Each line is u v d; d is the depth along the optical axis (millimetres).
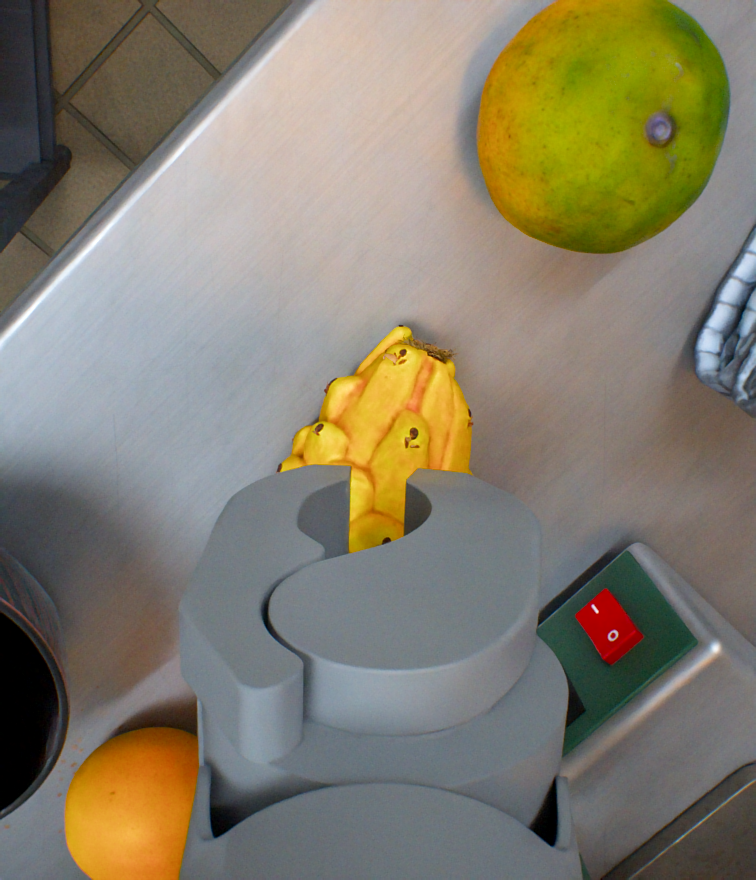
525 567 181
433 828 126
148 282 329
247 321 340
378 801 130
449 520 201
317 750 147
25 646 356
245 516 199
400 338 334
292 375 352
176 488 363
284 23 304
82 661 388
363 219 332
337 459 313
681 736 341
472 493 225
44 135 1011
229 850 132
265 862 124
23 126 988
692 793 354
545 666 172
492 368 365
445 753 147
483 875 121
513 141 279
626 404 381
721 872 374
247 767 147
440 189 332
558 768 162
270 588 171
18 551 363
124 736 384
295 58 307
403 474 309
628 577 375
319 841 124
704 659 329
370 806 129
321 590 169
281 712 142
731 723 342
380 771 143
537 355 366
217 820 159
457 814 130
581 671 361
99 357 337
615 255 354
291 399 356
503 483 387
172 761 368
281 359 349
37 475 351
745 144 344
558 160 274
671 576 367
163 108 1142
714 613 388
